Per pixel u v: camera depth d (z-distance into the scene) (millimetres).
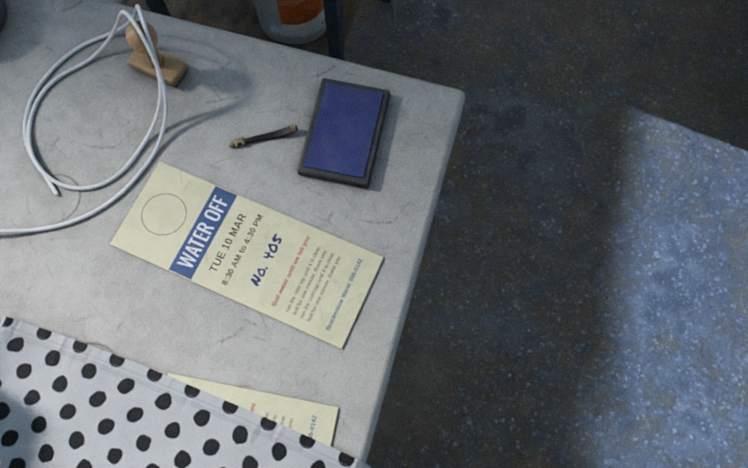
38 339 618
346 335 621
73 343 616
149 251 646
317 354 618
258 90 707
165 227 655
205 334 623
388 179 675
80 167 677
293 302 631
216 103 702
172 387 603
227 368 613
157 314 629
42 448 585
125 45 725
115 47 724
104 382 603
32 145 685
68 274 641
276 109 700
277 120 696
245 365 614
